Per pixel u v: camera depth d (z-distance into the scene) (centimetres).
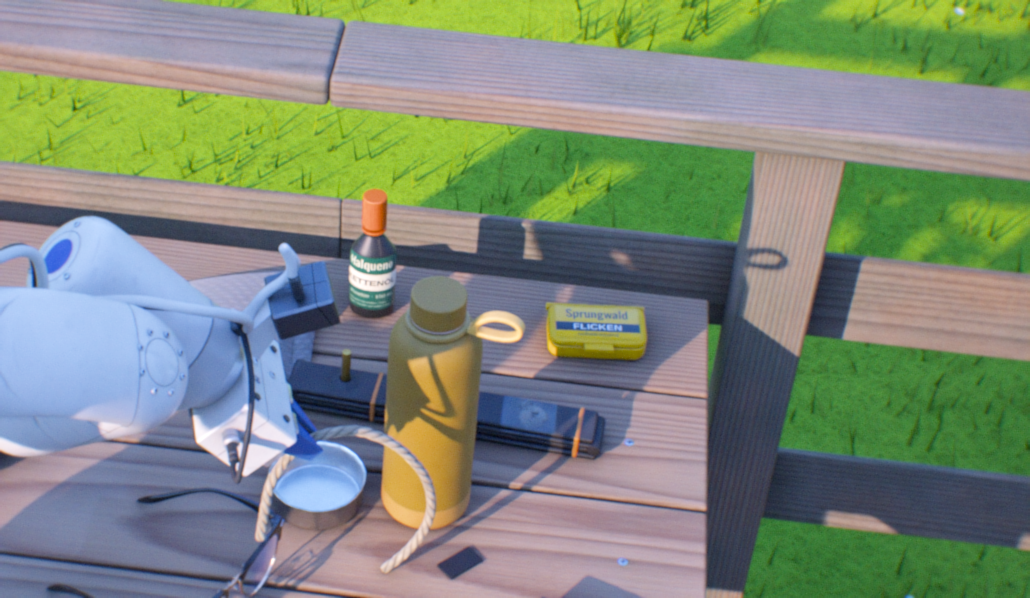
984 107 159.0
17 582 140.5
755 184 164.5
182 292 120.0
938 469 190.8
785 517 197.5
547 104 156.8
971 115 158.0
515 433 152.7
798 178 160.9
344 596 141.6
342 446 149.3
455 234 178.3
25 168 179.6
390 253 160.9
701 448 154.6
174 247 171.5
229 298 161.5
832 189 161.2
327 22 164.5
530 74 159.7
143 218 181.7
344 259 171.3
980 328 177.9
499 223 176.8
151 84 160.4
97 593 140.1
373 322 164.8
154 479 149.3
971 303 176.1
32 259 109.2
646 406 158.2
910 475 191.4
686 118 156.1
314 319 121.7
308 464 150.8
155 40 161.1
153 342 109.9
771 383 176.4
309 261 170.8
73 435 112.0
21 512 146.0
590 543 146.2
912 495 193.2
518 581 142.9
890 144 155.1
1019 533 194.8
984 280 174.1
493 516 147.9
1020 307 175.7
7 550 143.1
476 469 151.6
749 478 184.8
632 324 162.8
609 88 158.6
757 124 155.7
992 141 155.2
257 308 122.5
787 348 173.4
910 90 160.5
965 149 154.6
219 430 122.9
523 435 152.6
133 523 145.6
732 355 174.7
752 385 176.9
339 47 162.6
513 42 163.4
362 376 155.7
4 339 102.9
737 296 170.2
